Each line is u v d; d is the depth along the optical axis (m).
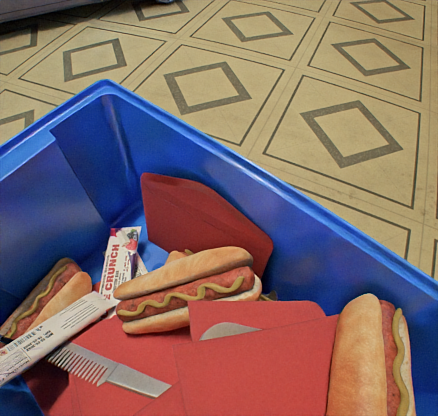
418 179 0.481
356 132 0.537
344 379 0.179
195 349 0.179
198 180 0.300
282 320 0.237
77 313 0.307
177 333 0.309
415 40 0.732
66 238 0.348
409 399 0.169
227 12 0.788
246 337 0.200
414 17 0.807
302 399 0.190
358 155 0.507
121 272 0.357
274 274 0.325
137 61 0.658
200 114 0.558
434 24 0.788
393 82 0.625
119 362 0.272
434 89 0.617
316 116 0.558
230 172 0.254
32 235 0.302
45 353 0.265
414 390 0.286
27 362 0.251
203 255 0.283
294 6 0.816
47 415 0.294
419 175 0.486
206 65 0.645
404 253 0.411
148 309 0.285
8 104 0.589
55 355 0.274
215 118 0.552
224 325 0.204
